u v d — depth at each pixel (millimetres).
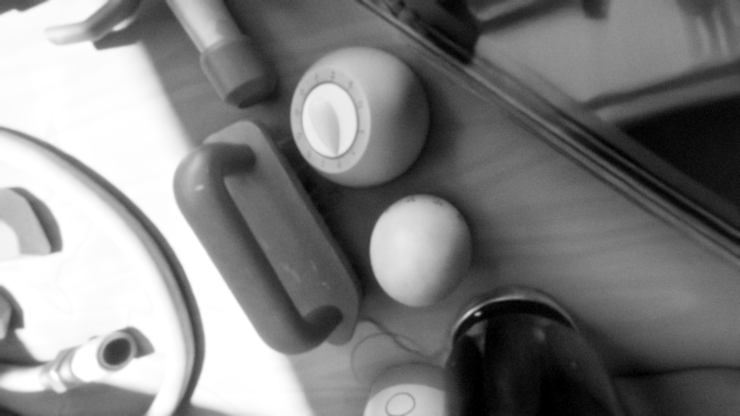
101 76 239
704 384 221
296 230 212
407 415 228
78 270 302
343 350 284
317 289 224
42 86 249
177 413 343
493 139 211
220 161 172
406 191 231
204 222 163
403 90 181
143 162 256
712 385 219
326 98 184
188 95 234
